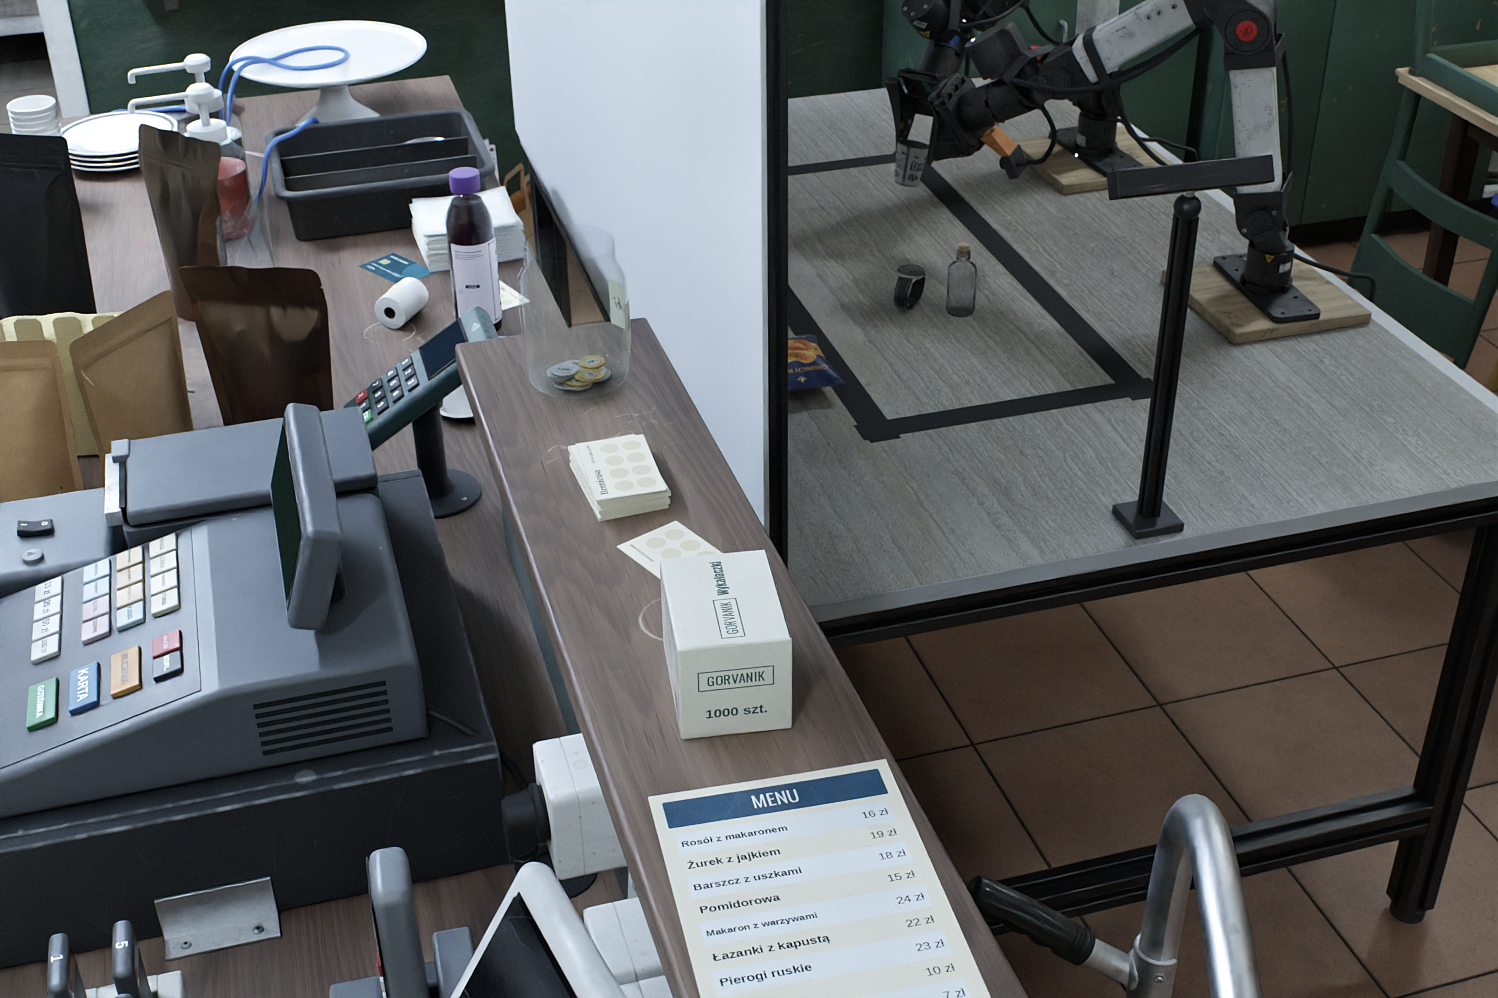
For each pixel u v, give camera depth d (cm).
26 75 566.5
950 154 255.8
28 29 554.2
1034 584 196.3
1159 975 144.1
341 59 253.4
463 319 169.4
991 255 261.4
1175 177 176.7
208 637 125.3
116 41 381.1
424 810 126.2
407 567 145.5
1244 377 228.9
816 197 280.5
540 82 273.0
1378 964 243.1
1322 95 416.2
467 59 405.4
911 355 235.1
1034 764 279.4
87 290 203.2
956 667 300.6
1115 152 288.0
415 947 106.5
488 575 163.4
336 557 119.5
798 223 272.0
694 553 128.7
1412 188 322.1
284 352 173.5
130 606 130.0
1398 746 281.9
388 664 122.7
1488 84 304.8
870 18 428.6
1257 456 212.3
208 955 124.1
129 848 120.5
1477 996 238.0
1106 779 276.2
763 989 93.9
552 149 272.1
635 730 112.1
